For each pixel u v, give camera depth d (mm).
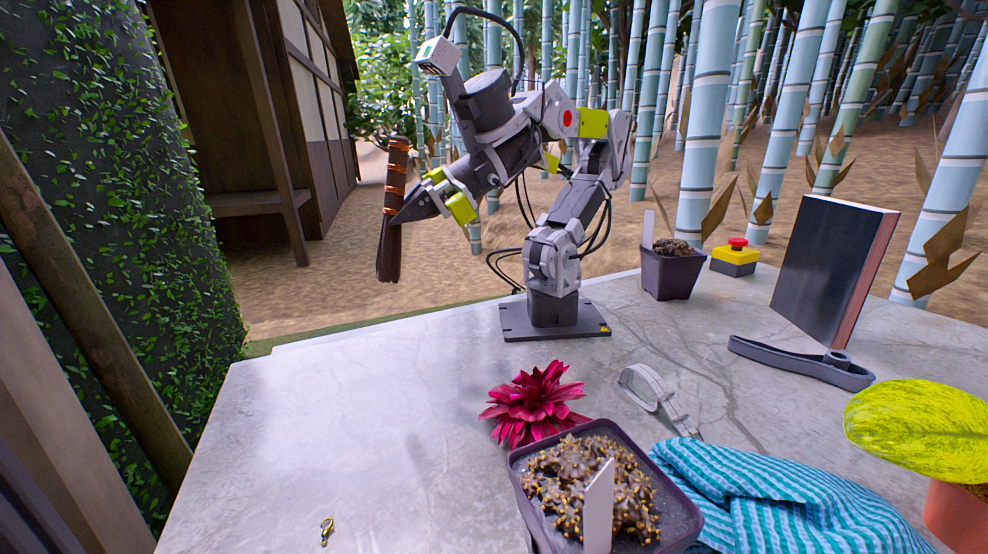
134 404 818
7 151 635
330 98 6815
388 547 291
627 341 570
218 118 3779
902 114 4336
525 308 662
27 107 830
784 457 364
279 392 470
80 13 1098
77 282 717
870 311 649
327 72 6846
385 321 2352
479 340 580
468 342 575
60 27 975
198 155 3925
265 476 354
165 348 1209
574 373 497
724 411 425
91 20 1138
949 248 1132
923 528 298
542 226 587
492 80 380
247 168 4011
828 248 541
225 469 362
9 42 803
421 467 360
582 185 594
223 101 3740
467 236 3874
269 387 480
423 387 475
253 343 2132
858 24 4154
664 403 400
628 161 610
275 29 3693
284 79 3863
